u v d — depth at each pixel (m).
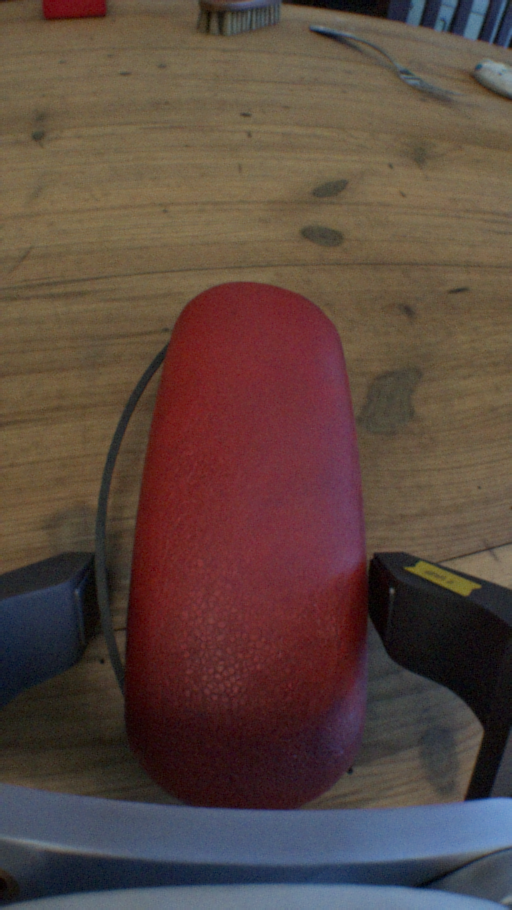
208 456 0.116
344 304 0.206
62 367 0.169
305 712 0.095
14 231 0.200
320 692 0.097
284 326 0.143
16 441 0.153
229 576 0.103
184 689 0.092
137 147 0.245
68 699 0.121
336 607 0.107
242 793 0.087
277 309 0.146
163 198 0.224
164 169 0.237
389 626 0.107
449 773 0.125
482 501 0.170
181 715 0.090
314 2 1.151
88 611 0.108
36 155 0.231
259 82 0.311
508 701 0.055
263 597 0.103
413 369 0.194
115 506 0.149
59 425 0.159
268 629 0.100
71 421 0.160
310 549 0.111
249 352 0.134
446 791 0.122
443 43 0.459
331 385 0.138
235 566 0.105
